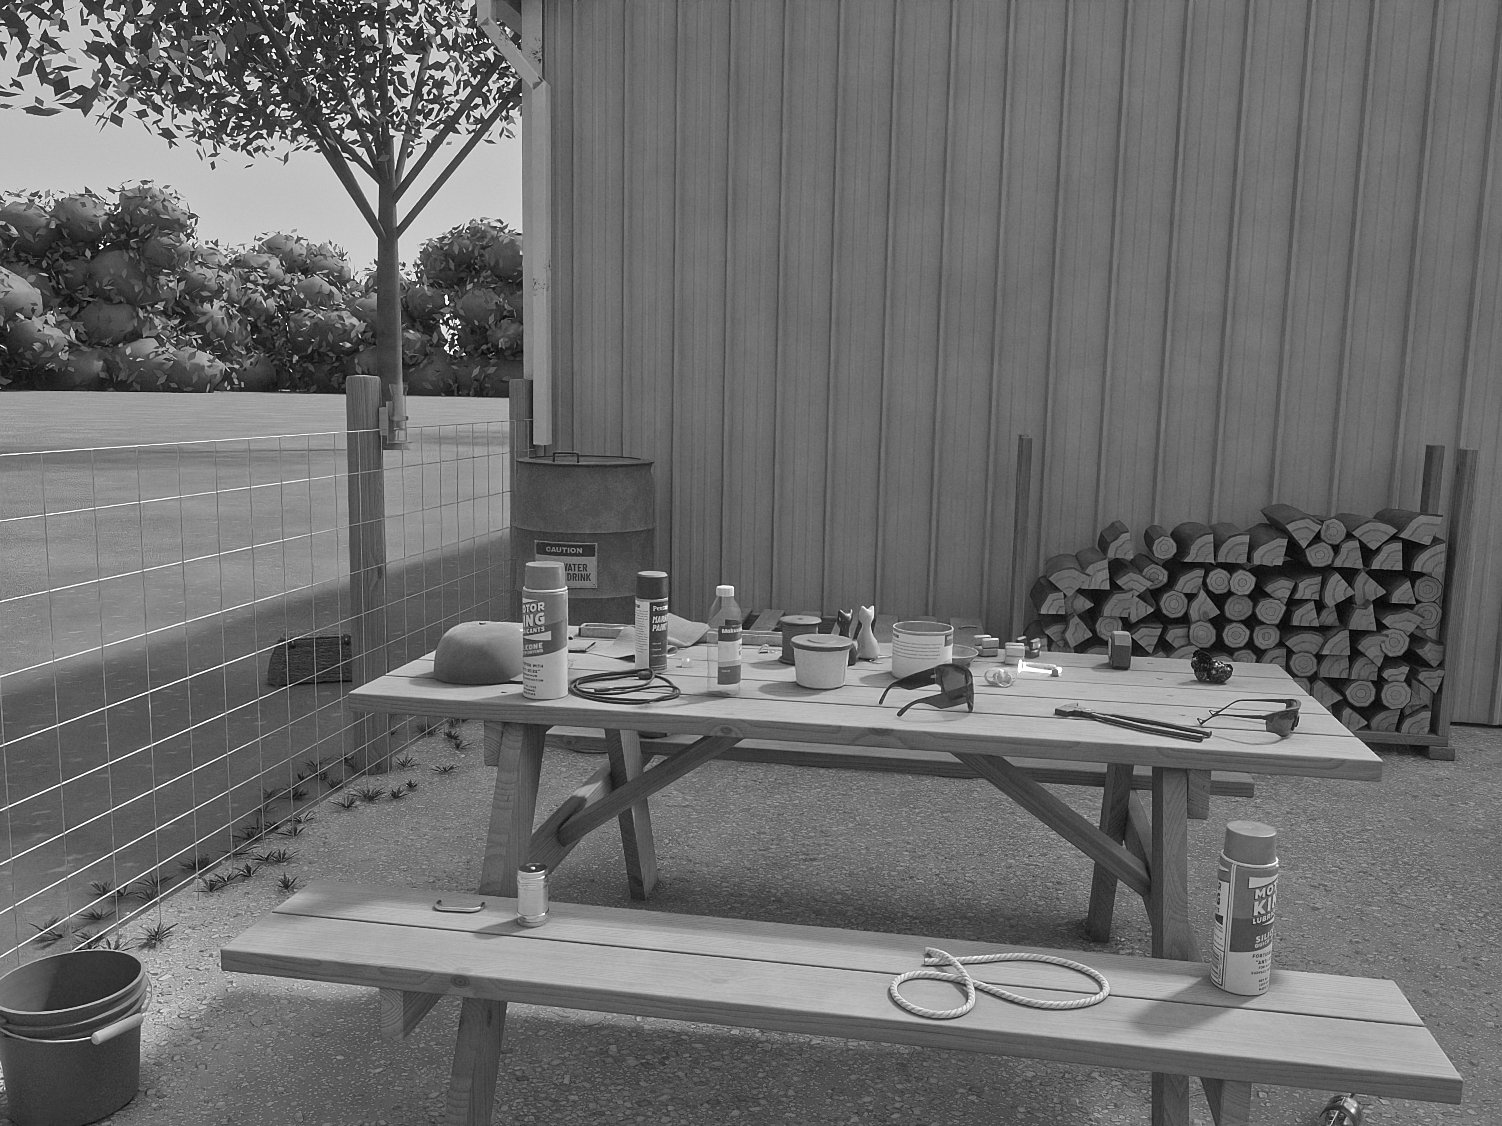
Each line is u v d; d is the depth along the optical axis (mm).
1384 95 4895
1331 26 4892
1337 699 4721
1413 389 5021
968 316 5283
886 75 5208
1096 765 3030
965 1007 1812
